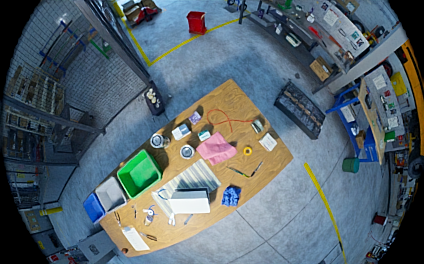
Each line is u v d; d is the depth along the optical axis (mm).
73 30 1595
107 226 769
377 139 819
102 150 1753
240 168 916
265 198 1590
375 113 907
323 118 1679
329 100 1895
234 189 852
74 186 1559
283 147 940
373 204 1177
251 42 2150
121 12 2451
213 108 1012
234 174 907
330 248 1141
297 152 1715
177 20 2357
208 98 1030
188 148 846
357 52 901
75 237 1130
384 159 1467
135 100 1927
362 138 1320
